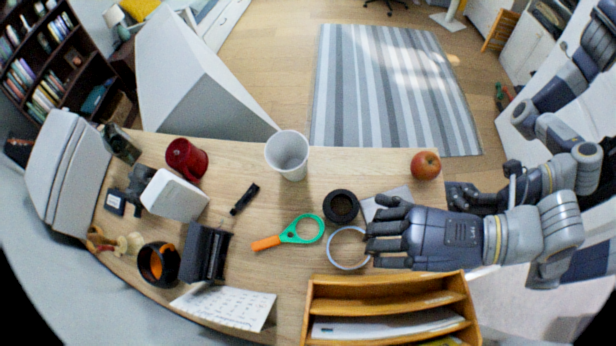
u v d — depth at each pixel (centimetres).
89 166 35.6
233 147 48.0
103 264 26.7
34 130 51.0
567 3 73.1
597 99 36.6
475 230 15.3
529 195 17.8
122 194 37.9
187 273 22.3
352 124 142.6
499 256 12.0
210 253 28.9
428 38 200.3
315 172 43.9
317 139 137.2
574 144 15.6
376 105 150.9
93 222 32.1
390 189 40.6
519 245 10.6
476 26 213.0
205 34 171.2
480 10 197.5
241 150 47.5
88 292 11.3
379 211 23.7
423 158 37.6
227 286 29.3
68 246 19.8
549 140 23.6
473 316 14.6
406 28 211.1
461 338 13.7
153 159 46.0
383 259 18.2
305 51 191.3
